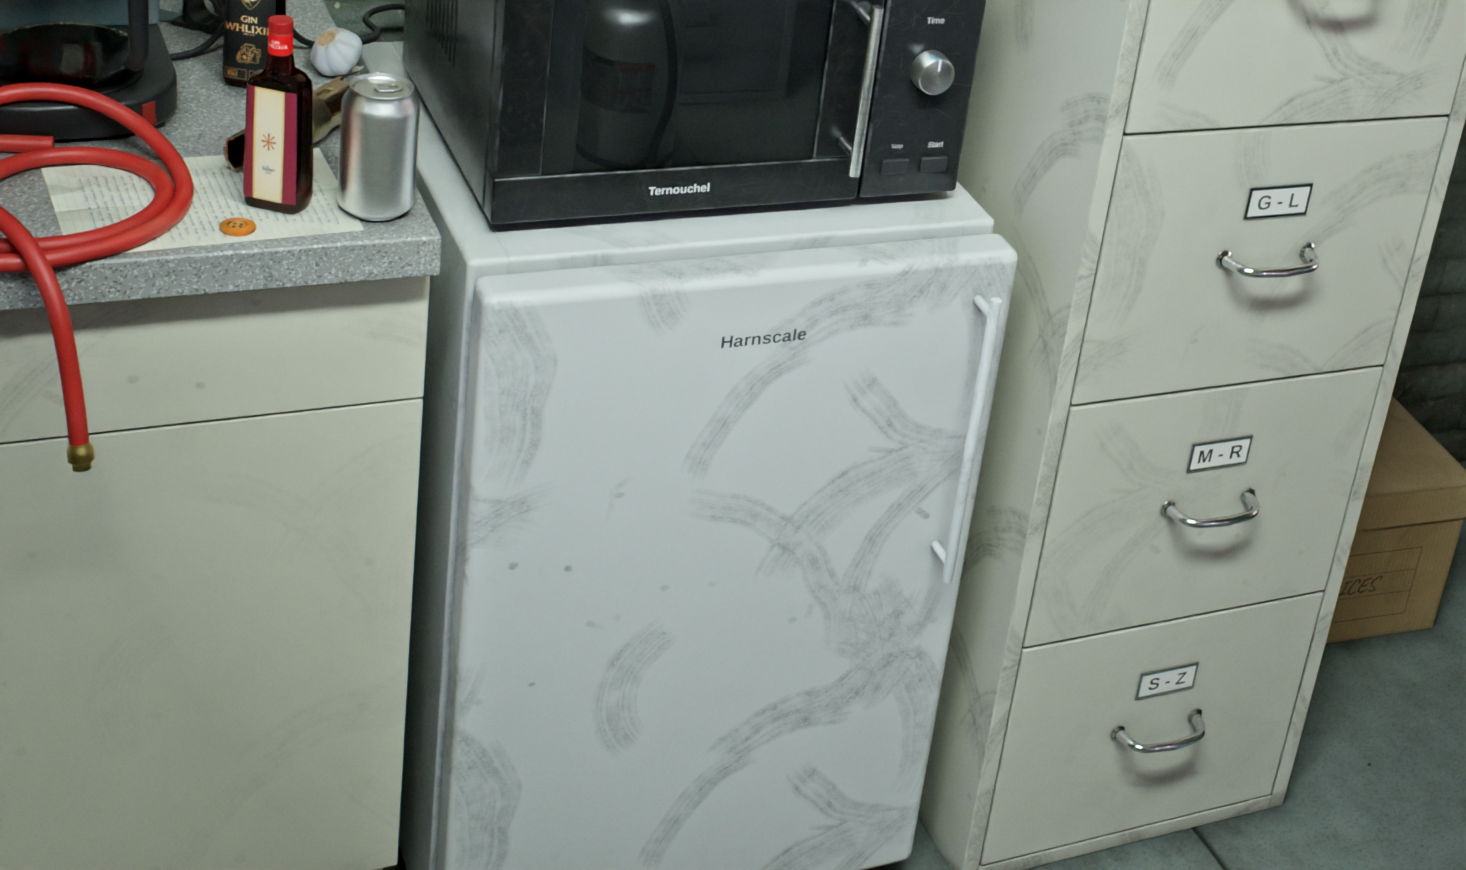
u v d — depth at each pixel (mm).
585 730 2170
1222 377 2358
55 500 1849
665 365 2021
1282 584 2559
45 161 1865
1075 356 2241
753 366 2070
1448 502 3052
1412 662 3080
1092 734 2515
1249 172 2244
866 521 2225
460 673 2072
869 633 2297
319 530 1985
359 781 2132
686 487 2096
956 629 2492
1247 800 2713
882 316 2118
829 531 2207
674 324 2006
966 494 2215
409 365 1955
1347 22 2217
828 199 2154
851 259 2089
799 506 2174
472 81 2020
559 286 1944
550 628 2093
